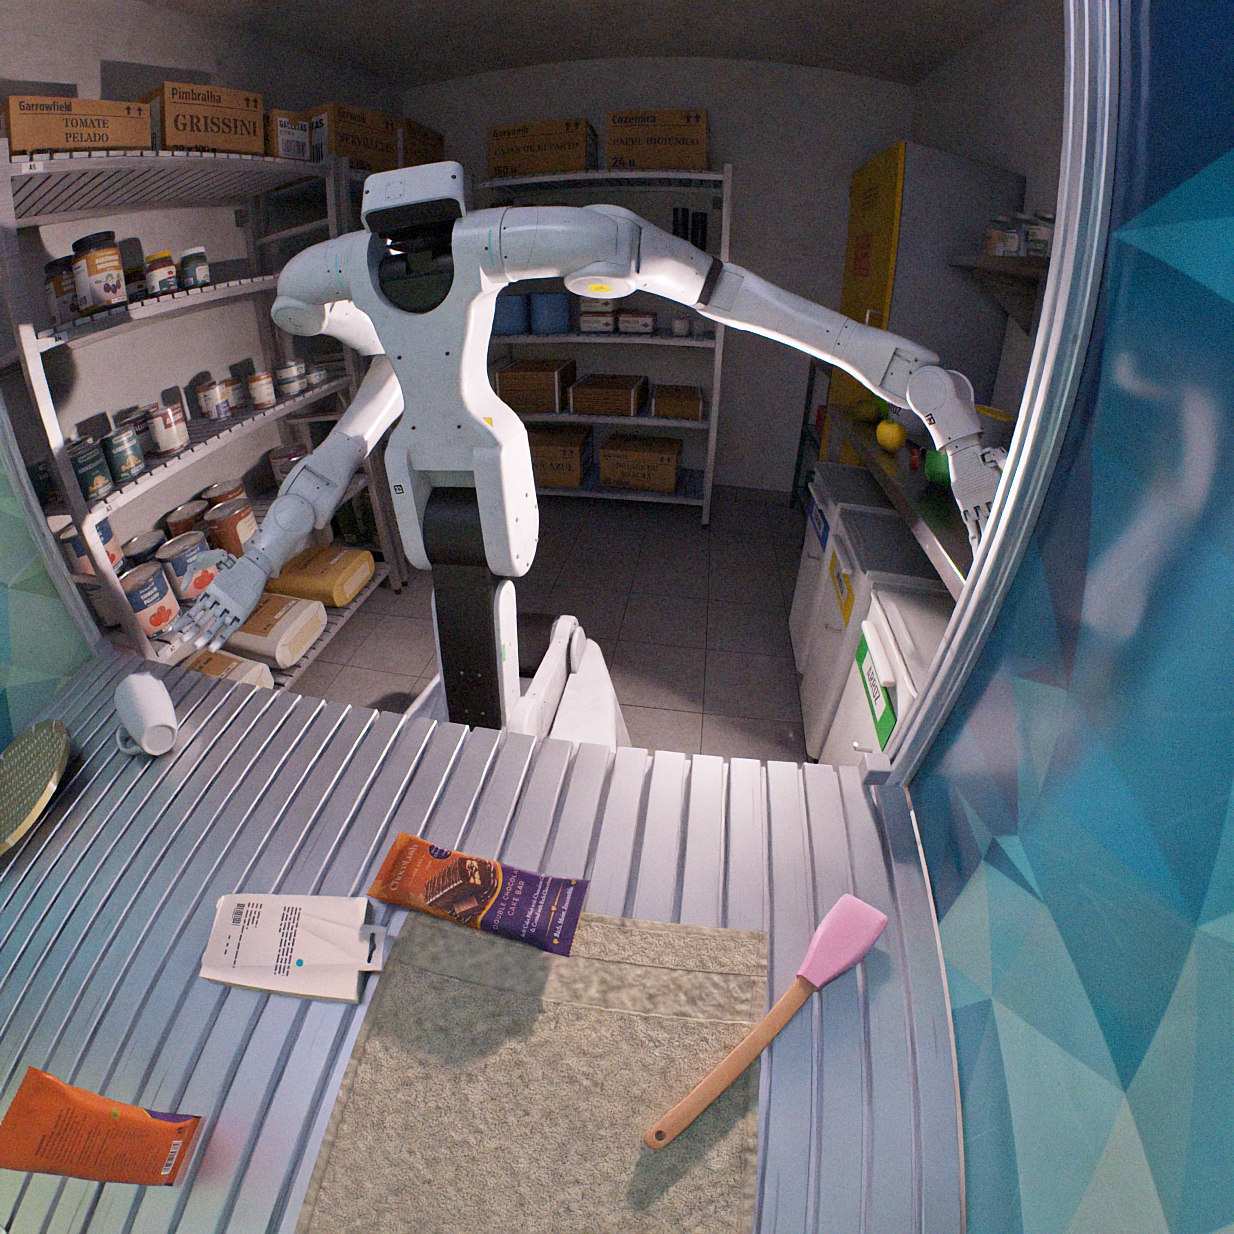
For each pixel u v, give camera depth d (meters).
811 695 1.481
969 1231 0.168
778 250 2.222
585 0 1.142
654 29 1.388
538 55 1.639
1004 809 0.347
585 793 0.551
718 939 0.414
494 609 0.881
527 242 0.520
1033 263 0.784
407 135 1.606
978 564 0.393
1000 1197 0.166
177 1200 0.162
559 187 2.117
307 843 0.477
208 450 1.105
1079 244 0.215
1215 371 0.146
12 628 0.518
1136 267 0.187
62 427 0.896
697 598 2.241
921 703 0.490
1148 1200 0.073
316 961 0.361
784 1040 0.338
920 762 0.515
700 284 0.675
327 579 1.810
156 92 0.586
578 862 0.484
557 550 2.565
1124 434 0.232
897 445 1.123
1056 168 0.825
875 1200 0.214
